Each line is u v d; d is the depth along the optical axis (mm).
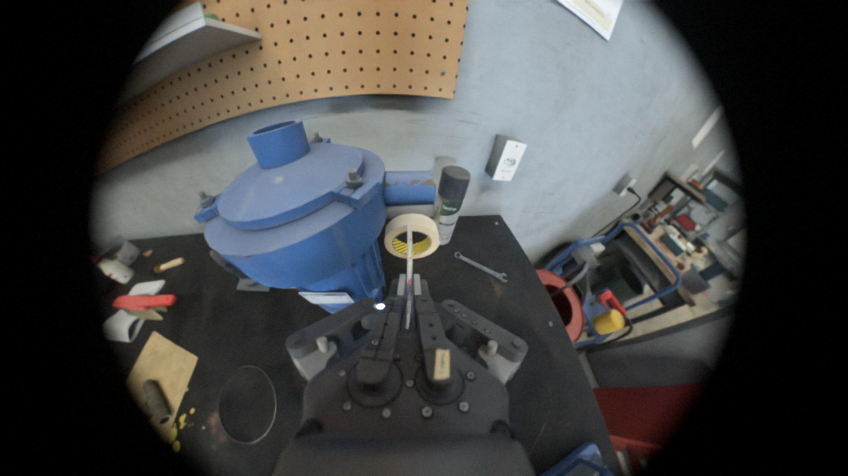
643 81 164
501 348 65
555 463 95
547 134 300
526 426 143
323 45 138
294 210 80
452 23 138
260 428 110
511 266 360
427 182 136
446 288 315
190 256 269
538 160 356
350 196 89
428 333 70
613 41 125
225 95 137
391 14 124
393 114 251
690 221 689
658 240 613
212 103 135
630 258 691
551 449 111
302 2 90
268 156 83
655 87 164
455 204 297
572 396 162
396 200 138
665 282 456
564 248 868
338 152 120
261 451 89
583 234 773
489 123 280
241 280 261
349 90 193
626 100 210
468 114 264
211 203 78
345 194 90
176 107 108
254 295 251
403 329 255
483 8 129
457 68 188
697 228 969
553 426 135
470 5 127
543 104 247
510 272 348
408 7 119
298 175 89
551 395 170
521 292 313
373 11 118
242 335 194
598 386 601
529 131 295
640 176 438
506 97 240
